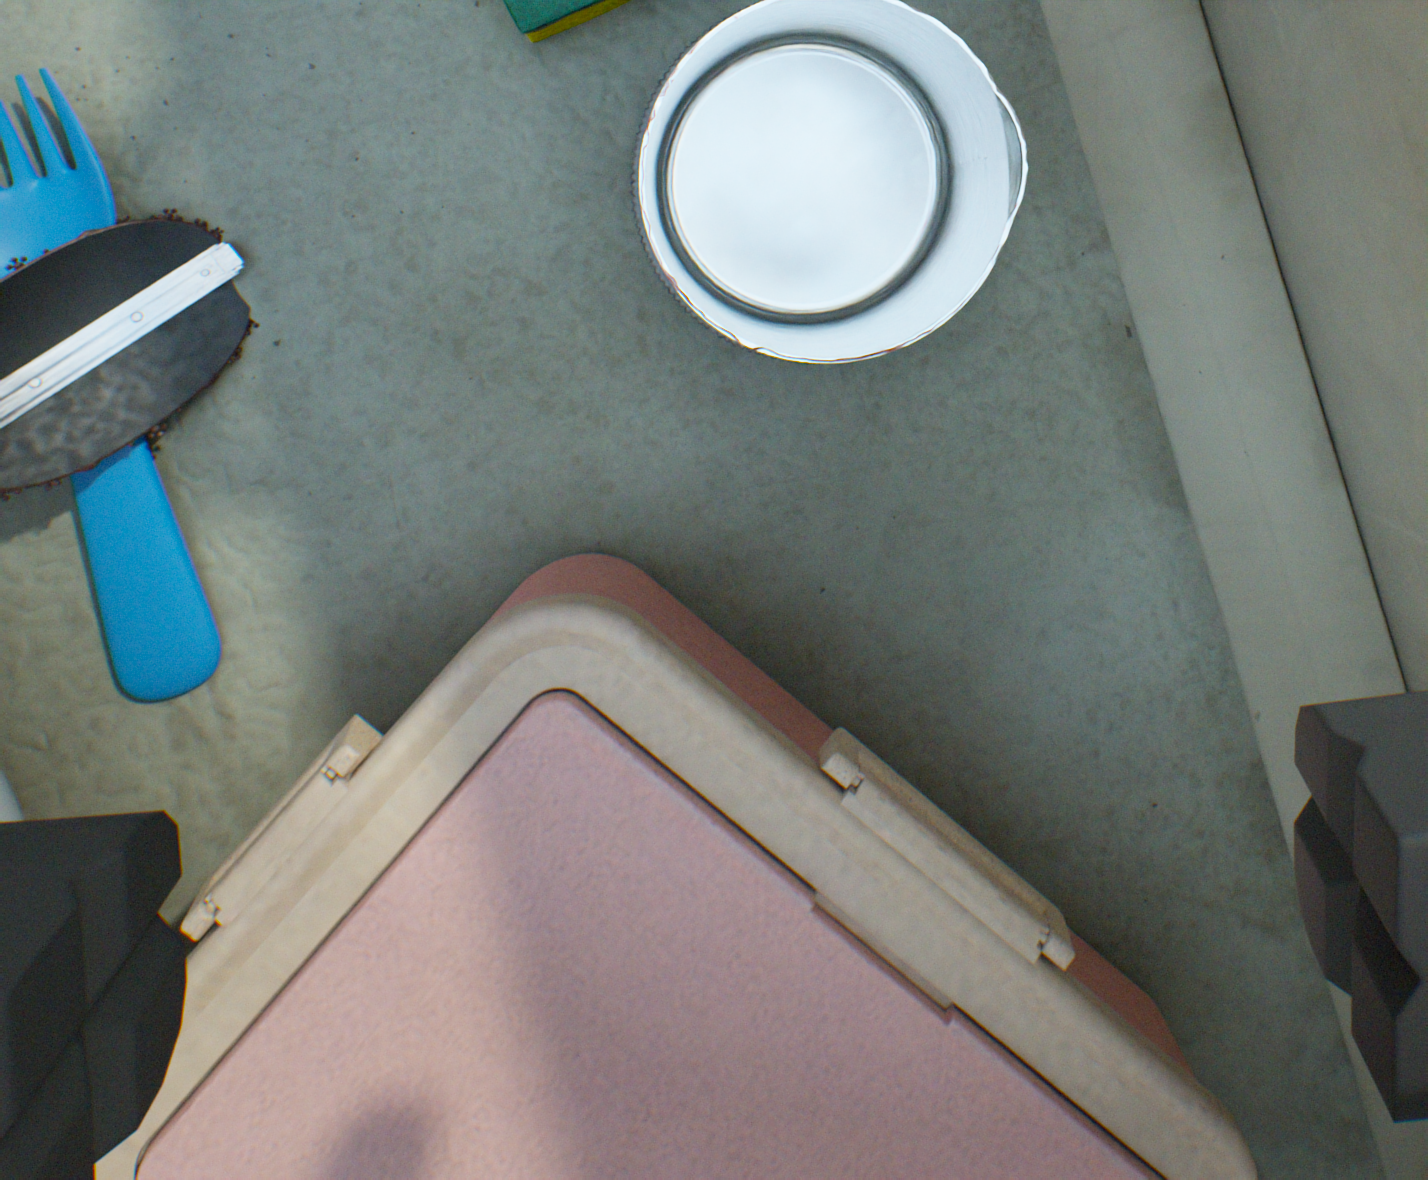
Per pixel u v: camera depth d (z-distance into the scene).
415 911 0.275
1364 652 0.398
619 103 0.369
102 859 0.076
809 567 0.365
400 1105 0.270
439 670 0.342
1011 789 0.370
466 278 0.355
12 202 0.329
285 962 0.272
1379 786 0.083
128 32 0.344
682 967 0.285
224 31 0.349
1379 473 0.379
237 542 0.336
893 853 0.299
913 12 0.282
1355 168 0.343
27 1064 0.068
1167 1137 0.306
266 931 0.271
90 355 0.321
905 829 0.301
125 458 0.325
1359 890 0.088
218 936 0.269
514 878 0.280
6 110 0.336
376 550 0.342
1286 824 0.387
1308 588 0.397
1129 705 0.380
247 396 0.340
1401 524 0.374
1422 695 0.093
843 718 0.362
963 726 0.369
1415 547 0.369
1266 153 0.396
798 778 0.296
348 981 0.271
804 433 0.369
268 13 0.352
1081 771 0.375
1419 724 0.089
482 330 0.354
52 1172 0.070
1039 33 0.398
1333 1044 0.381
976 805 0.367
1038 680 0.375
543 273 0.359
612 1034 0.280
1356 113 0.334
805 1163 0.285
